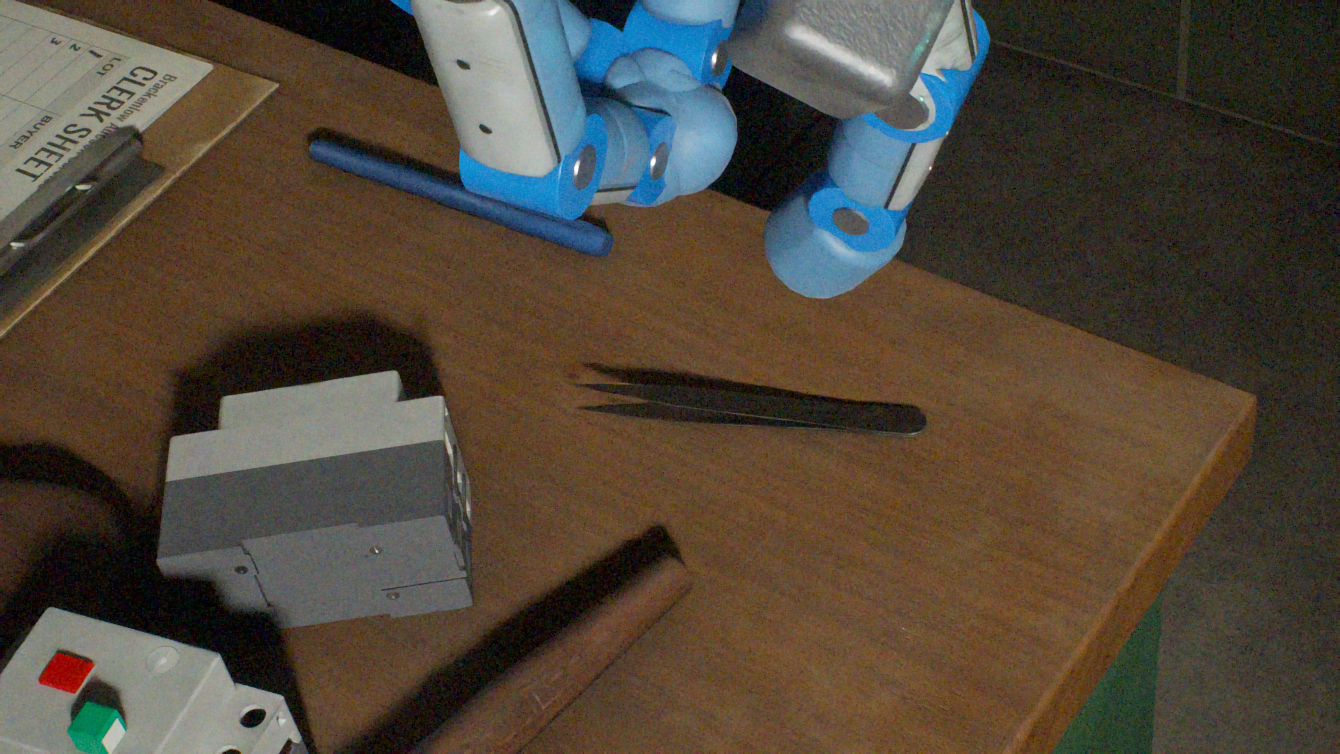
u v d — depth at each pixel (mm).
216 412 730
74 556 657
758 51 225
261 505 634
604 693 623
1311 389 1851
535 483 686
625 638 619
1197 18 2063
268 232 795
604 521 670
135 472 715
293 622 655
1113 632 630
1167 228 2019
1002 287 1994
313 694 638
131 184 821
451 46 293
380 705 631
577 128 316
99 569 652
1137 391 678
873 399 691
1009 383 688
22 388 753
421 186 789
